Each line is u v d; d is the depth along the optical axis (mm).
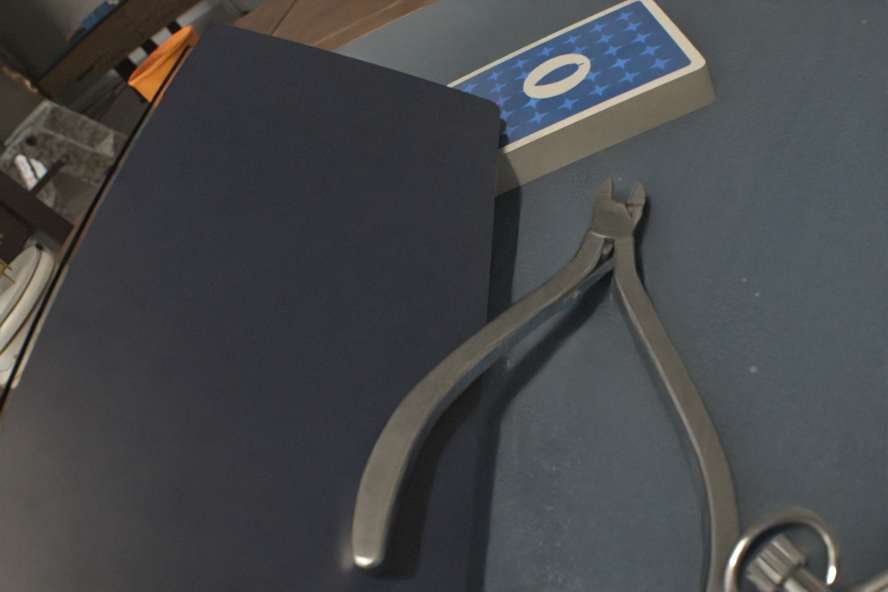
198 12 6186
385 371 135
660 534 112
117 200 134
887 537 89
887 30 156
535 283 169
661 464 121
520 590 119
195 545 104
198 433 114
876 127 139
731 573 91
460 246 159
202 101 157
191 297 128
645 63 182
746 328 128
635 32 196
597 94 184
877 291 116
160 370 118
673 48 180
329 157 161
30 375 108
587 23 215
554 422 140
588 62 198
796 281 128
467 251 159
